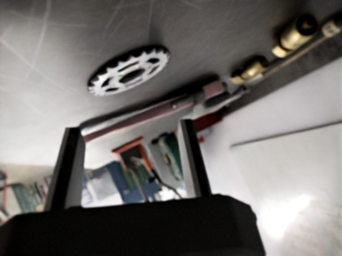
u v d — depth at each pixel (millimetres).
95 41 141
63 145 149
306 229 1098
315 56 696
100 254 97
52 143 330
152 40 175
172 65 252
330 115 760
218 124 1516
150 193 4099
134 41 164
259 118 1104
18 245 99
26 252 97
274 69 567
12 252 97
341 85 686
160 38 178
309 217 1043
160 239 101
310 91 791
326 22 421
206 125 1222
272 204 1284
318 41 454
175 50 215
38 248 98
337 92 706
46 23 109
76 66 159
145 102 359
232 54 327
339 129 731
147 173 4077
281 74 842
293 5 248
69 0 102
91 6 112
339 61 662
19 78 141
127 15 132
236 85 712
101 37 140
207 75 382
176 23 167
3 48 111
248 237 107
